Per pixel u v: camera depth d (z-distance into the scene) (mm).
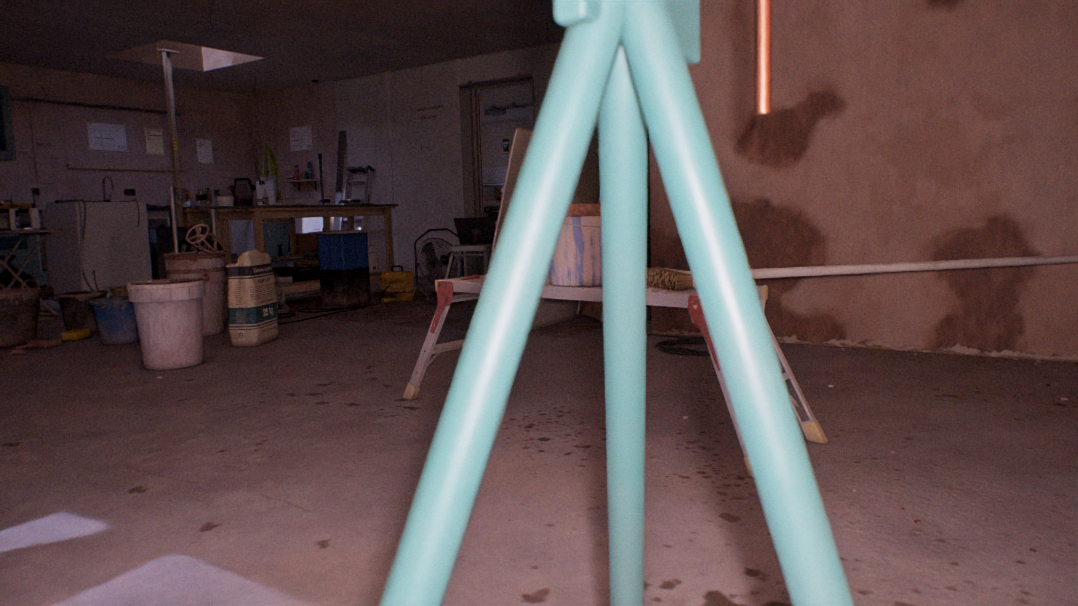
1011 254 3383
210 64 8397
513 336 356
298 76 8952
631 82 401
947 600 1373
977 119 3399
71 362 4060
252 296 4368
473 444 351
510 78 7861
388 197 8975
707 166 365
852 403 2739
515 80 7951
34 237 7479
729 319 360
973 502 1812
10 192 7804
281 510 1897
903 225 3608
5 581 1561
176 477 2168
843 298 3792
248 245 9716
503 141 12523
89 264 6331
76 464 2315
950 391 2866
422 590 344
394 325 5065
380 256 9150
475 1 6030
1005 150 3354
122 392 3293
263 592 1481
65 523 1857
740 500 1869
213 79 8974
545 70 7624
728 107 4004
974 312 3486
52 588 1525
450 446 350
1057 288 3304
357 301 6359
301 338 4635
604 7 367
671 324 4315
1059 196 3265
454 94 8280
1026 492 1863
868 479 1984
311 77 9041
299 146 9717
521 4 6158
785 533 356
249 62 8077
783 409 358
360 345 4314
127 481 2147
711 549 1607
